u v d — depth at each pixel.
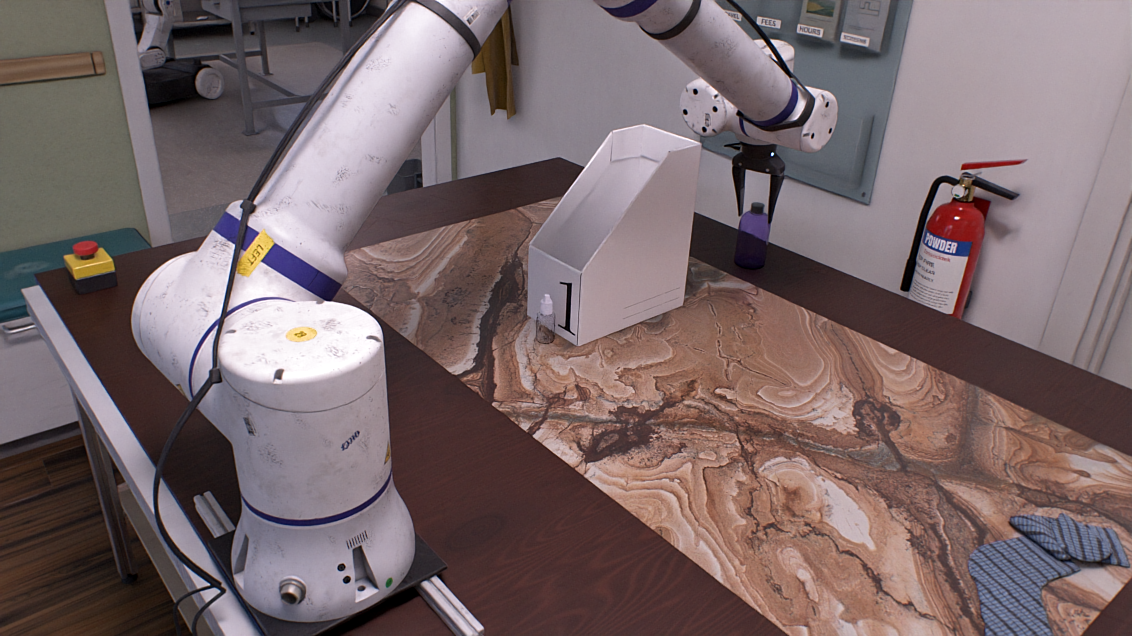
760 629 0.937
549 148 2.917
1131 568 1.036
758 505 1.117
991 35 1.689
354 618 0.934
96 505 2.214
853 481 1.166
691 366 1.418
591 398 1.326
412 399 1.310
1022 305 1.778
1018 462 1.215
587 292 1.425
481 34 1.046
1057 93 1.622
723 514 1.099
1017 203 1.733
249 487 0.863
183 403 1.282
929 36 1.787
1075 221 1.655
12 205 2.521
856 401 1.341
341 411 0.820
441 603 0.930
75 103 2.520
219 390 0.859
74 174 2.590
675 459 1.197
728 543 1.053
